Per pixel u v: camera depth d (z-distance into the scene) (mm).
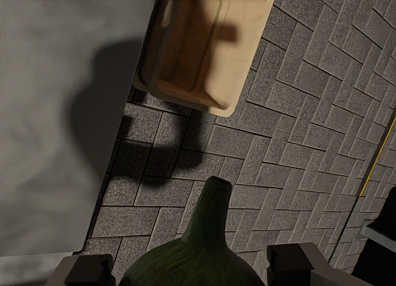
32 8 291
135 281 98
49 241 377
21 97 310
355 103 1664
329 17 1322
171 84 789
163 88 626
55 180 356
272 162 1441
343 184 1890
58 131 340
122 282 103
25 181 338
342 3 1339
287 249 104
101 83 348
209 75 731
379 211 2346
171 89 667
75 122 347
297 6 1201
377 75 1692
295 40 1256
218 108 658
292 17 1213
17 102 309
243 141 1285
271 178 1476
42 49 306
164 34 536
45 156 341
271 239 1650
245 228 1490
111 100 361
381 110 1844
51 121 333
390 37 1637
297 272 94
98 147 371
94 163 375
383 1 1498
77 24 316
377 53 1619
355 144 1806
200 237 105
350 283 86
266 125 1330
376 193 2205
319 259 98
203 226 106
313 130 1532
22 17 289
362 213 2188
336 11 1340
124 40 347
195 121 1112
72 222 385
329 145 1663
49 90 322
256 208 1491
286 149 1465
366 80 1646
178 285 91
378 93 1760
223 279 94
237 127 1240
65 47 317
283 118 1377
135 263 108
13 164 326
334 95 1531
